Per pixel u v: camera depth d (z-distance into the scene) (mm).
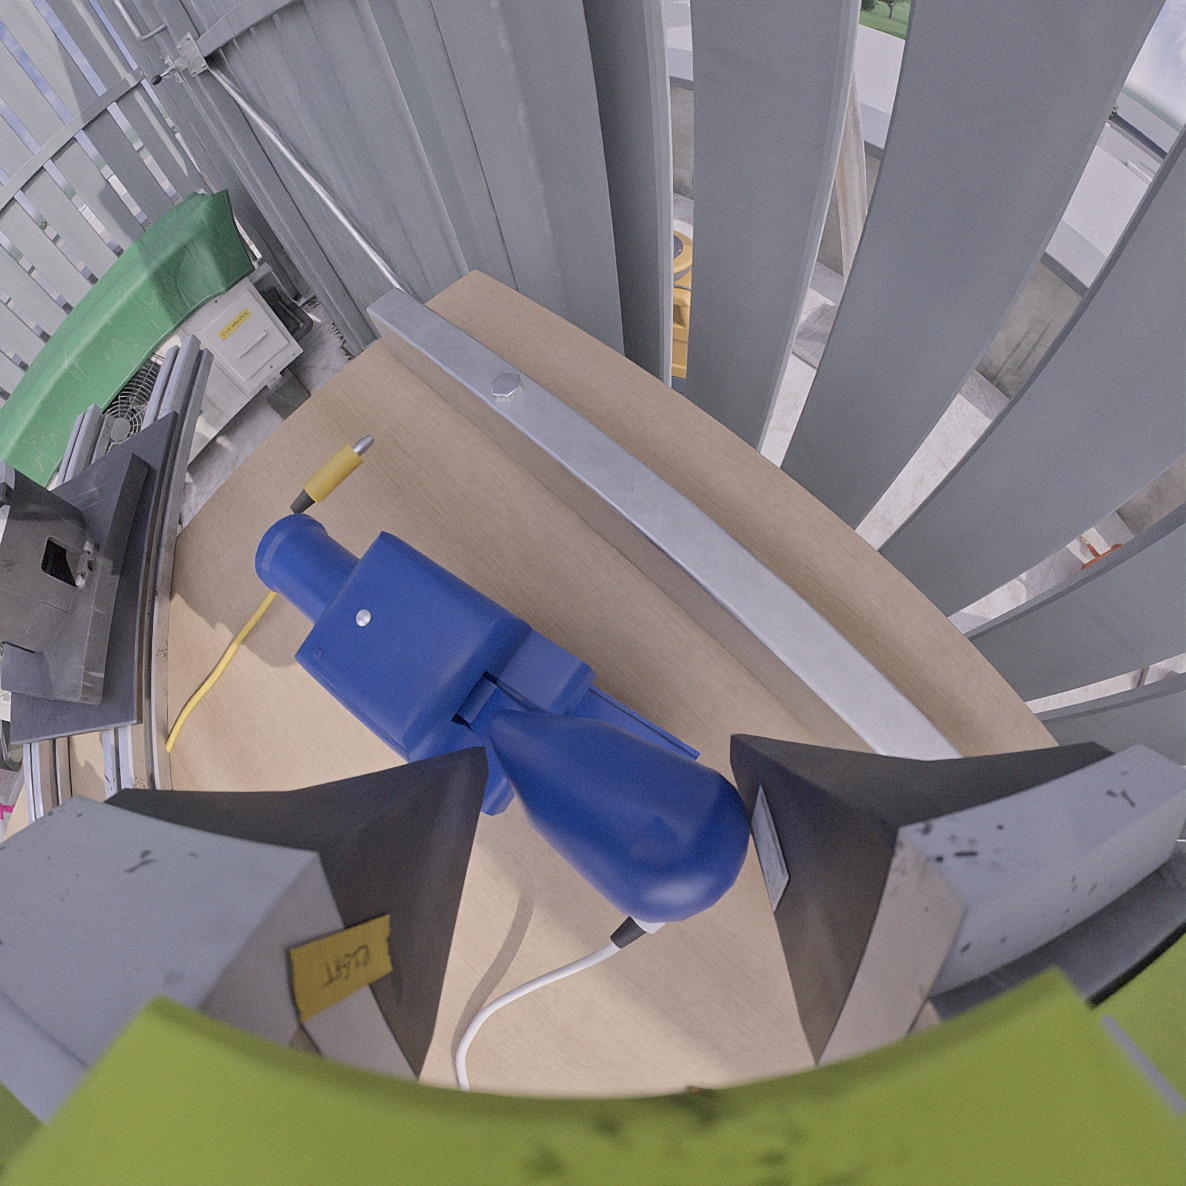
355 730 207
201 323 975
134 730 193
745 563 166
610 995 163
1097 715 275
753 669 187
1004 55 67
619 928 136
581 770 80
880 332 259
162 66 504
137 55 425
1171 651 178
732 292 333
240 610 234
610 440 187
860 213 580
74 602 193
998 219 140
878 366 281
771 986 155
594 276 348
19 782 1112
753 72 166
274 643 225
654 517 175
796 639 157
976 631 381
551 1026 160
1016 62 66
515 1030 161
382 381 266
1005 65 71
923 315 224
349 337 1249
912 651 188
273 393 1265
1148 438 138
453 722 107
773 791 69
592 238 316
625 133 266
